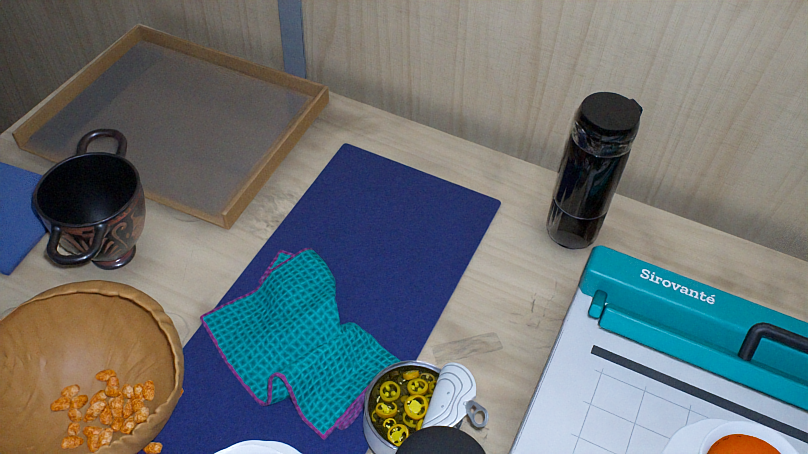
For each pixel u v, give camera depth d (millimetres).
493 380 851
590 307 803
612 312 794
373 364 839
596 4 903
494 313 909
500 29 988
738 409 800
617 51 933
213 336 866
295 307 863
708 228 1009
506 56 1013
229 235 970
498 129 1109
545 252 972
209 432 795
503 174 1059
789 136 909
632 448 768
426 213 1002
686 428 764
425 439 571
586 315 870
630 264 857
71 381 814
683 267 965
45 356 805
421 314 900
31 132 1059
